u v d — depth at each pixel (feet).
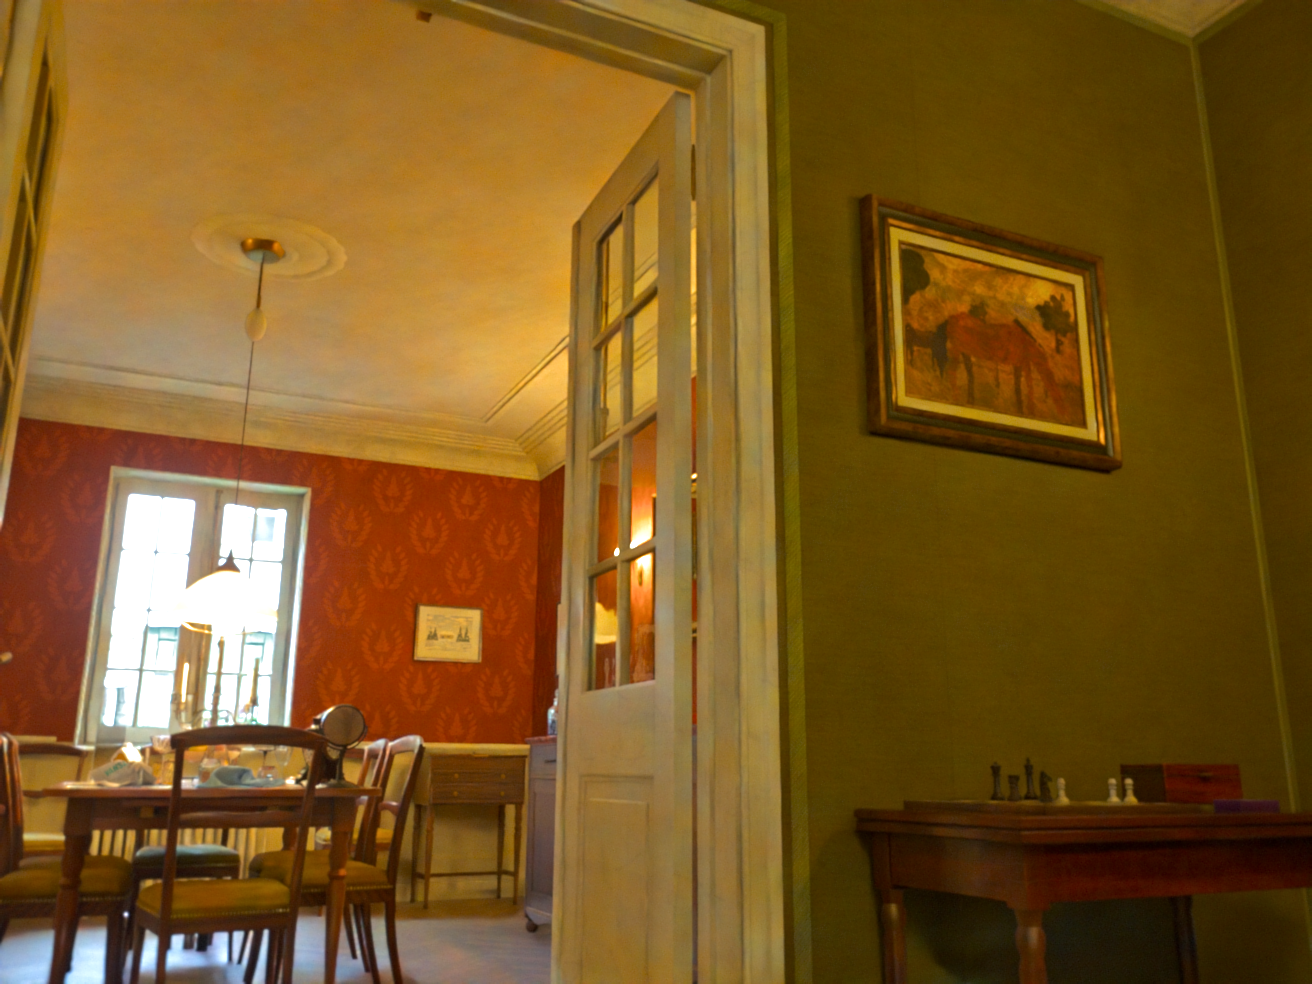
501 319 18.410
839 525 7.288
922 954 6.826
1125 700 8.049
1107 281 9.011
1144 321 9.099
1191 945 7.418
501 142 13.213
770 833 6.482
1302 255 9.040
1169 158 9.746
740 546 6.880
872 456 7.540
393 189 14.303
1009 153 8.844
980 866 5.843
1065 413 8.360
